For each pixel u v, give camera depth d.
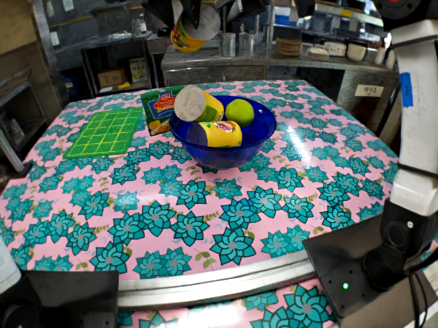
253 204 0.423
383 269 0.209
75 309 0.210
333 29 2.437
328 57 1.229
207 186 0.462
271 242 0.356
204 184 0.466
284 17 3.323
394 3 0.129
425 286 0.215
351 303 0.215
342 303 0.218
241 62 1.090
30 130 1.125
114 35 2.314
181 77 1.095
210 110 0.430
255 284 0.263
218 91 0.880
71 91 2.480
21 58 1.039
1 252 0.110
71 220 0.375
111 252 0.330
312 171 0.498
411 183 0.173
